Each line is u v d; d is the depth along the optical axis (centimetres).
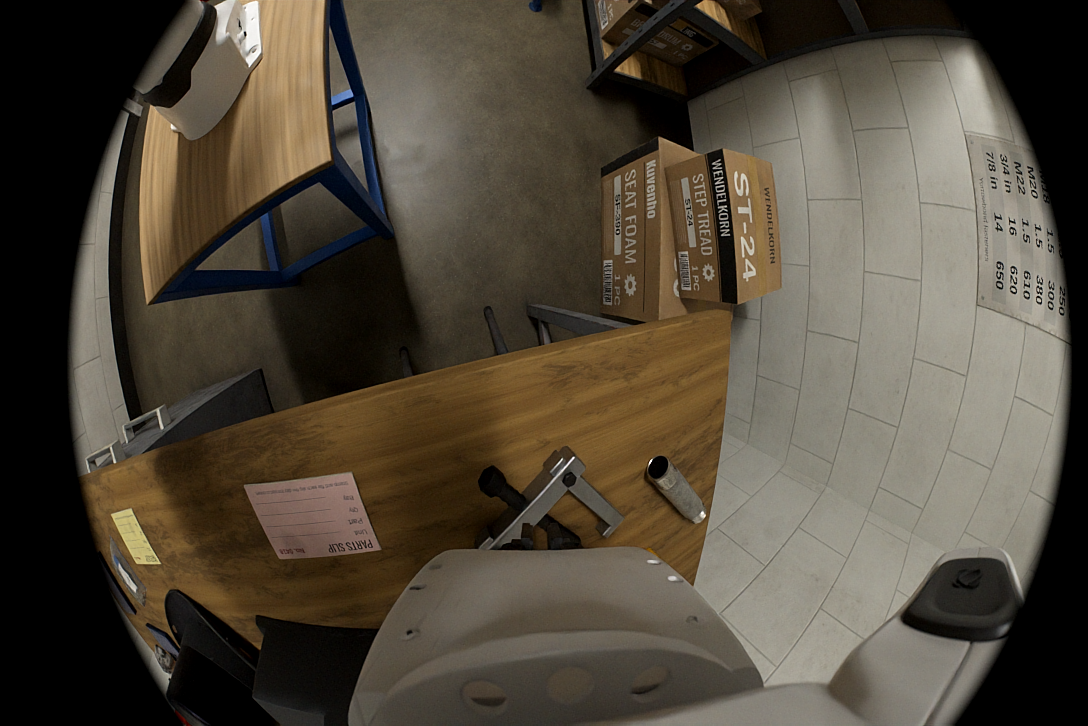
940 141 20.8
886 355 55.7
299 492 17.7
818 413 81.6
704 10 45.5
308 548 18.4
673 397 34.1
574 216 102.2
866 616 33.5
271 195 20.2
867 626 31.2
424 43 63.1
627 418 31.5
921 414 44.7
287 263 62.8
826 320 74.6
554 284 104.6
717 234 67.0
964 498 26.0
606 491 32.6
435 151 76.8
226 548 13.5
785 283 86.8
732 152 57.7
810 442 85.5
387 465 21.4
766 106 70.7
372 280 77.6
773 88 65.0
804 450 88.1
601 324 57.2
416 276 83.7
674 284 85.1
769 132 74.1
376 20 51.5
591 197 103.3
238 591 13.9
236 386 48.3
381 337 82.4
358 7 45.5
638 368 30.7
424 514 23.7
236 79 10.3
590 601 6.5
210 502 12.6
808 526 67.5
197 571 10.4
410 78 65.6
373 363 82.6
